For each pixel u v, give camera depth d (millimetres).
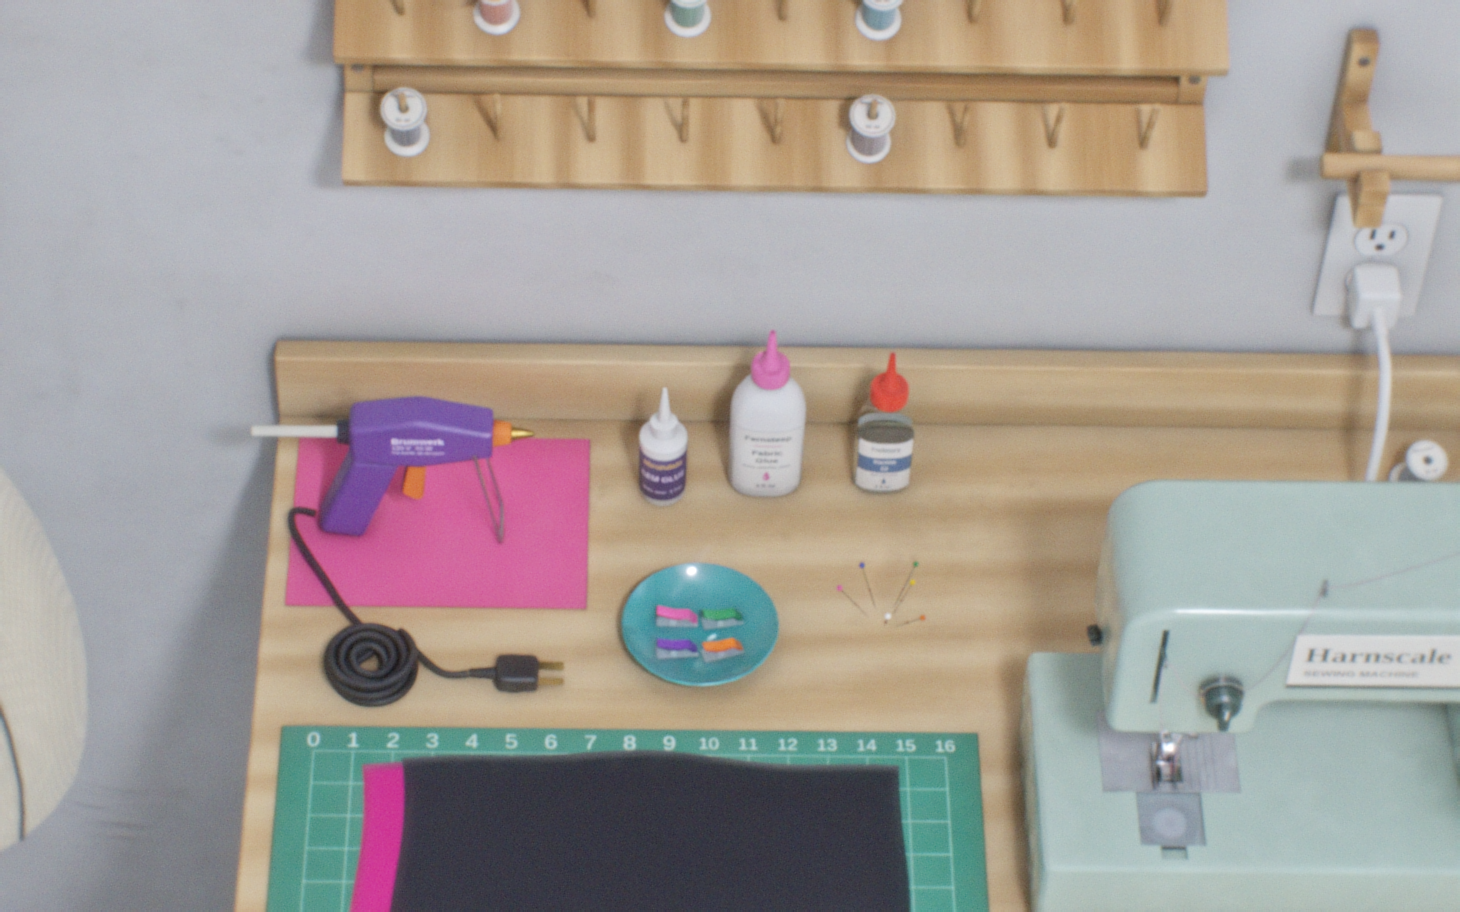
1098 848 2296
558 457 2600
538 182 2371
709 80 2386
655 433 2530
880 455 2553
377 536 2550
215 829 3030
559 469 2593
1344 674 2196
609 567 2540
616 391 2602
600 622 2509
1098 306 2573
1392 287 2519
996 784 2430
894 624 2514
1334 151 2437
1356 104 2403
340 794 2408
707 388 2601
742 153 2379
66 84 2410
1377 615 2160
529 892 2361
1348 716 2367
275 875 2366
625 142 2380
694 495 2583
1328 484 2221
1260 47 2392
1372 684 2204
